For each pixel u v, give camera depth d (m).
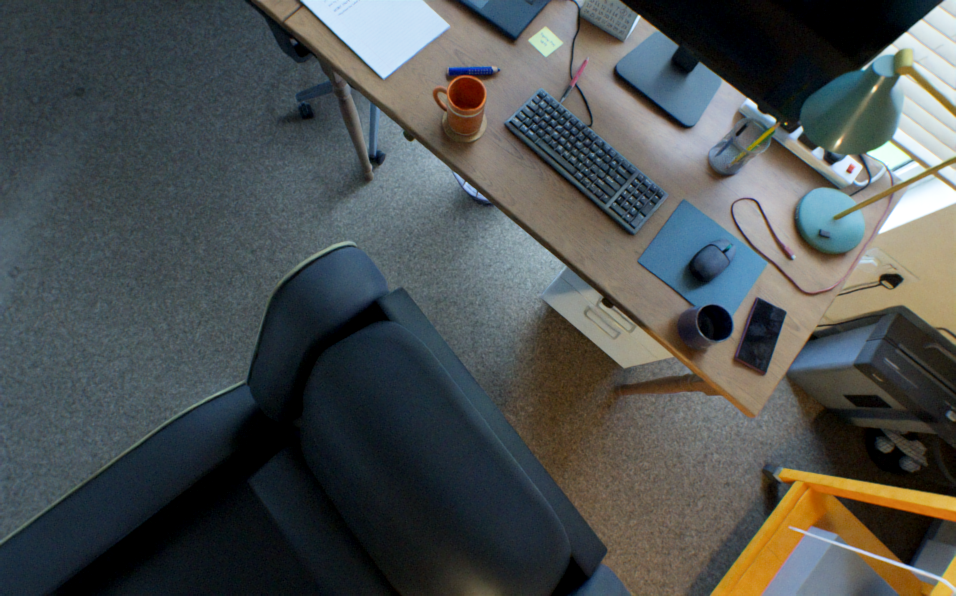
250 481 0.964
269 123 1.812
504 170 1.027
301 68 1.874
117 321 1.612
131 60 1.828
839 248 1.024
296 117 1.826
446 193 1.803
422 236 1.759
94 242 1.665
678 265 1.005
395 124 1.851
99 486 0.917
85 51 1.822
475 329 1.696
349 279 0.681
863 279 1.455
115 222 1.686
